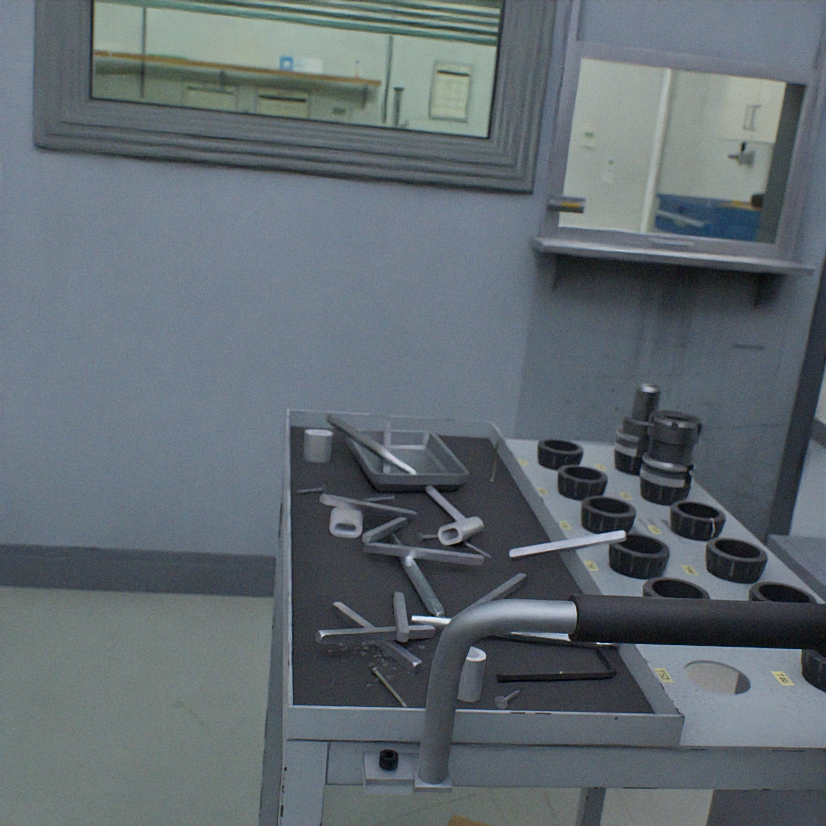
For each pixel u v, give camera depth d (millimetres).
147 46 5842
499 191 2502
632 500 1246
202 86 5929
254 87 5972
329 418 1288
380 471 1237
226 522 2668
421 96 6094
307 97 6013
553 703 783
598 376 2669
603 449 1436
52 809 1850
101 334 2491
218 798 1927
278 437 2617
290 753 713
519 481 1252
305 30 5914
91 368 2512
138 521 2639
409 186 2473
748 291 2649
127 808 1874
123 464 2591
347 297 2534
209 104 5962
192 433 2588
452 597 939
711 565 1053
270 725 1490
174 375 2541
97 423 2553
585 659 853
